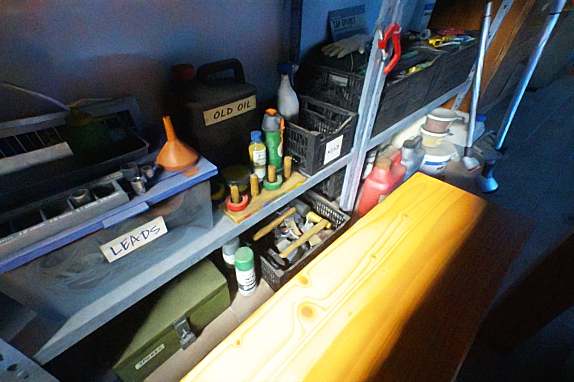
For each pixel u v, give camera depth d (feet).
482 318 1.641
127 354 2.310
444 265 1.899
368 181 3.727
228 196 2.457
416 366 1.446
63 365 2.730
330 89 3.522
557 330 2.973
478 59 4.488
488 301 1.716
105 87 2.376
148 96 2.628
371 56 2.712
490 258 1.951
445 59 3.901
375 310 1.653
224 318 2.985
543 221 4.103
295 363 1.444
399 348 1.504
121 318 2.529
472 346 2.815
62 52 2.118
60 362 2.751
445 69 4.098
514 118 6.608
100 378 2.632
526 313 2.417
